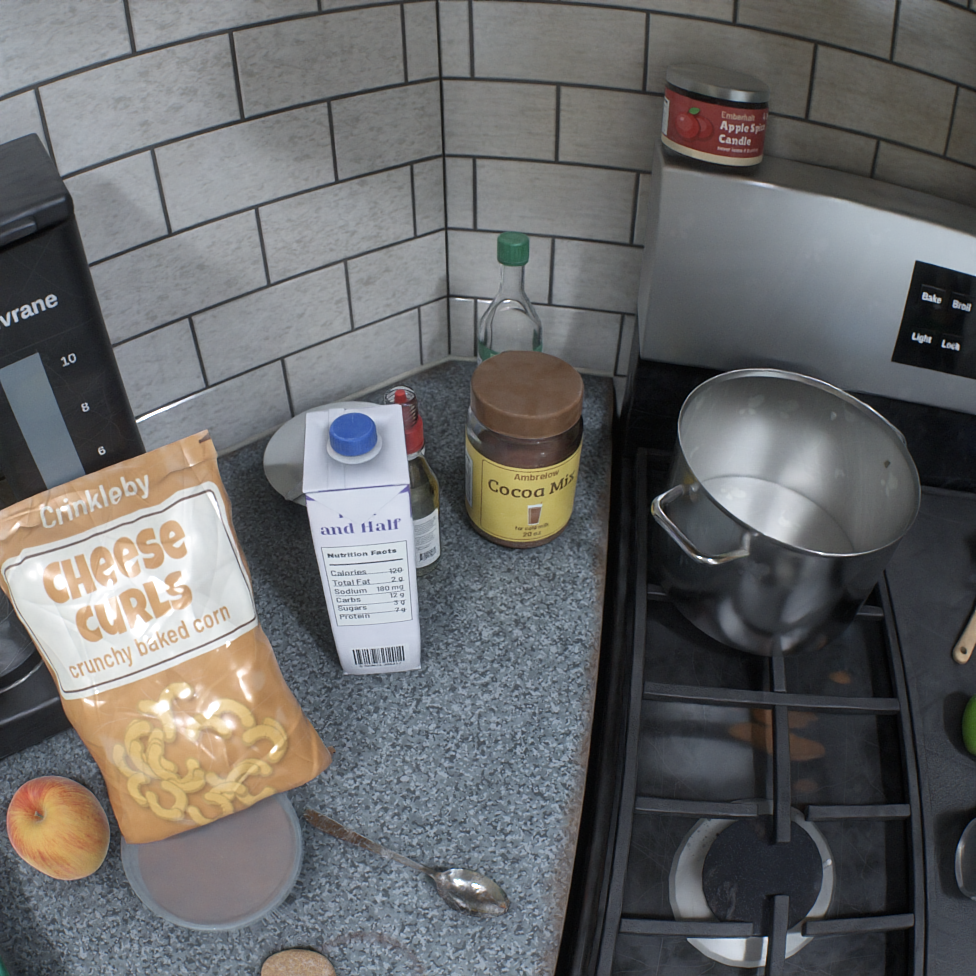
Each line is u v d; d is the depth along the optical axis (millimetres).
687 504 509
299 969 360
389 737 494
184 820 376
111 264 546
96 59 439
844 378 571
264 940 386
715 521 479
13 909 389
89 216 511
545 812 444
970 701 427
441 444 713
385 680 528
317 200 615
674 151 530
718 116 477
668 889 423
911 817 396
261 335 668
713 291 565
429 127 627
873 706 470
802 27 472
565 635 546
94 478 388
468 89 602
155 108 488
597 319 737
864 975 340
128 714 362
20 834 375
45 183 314
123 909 398
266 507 665
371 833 441
